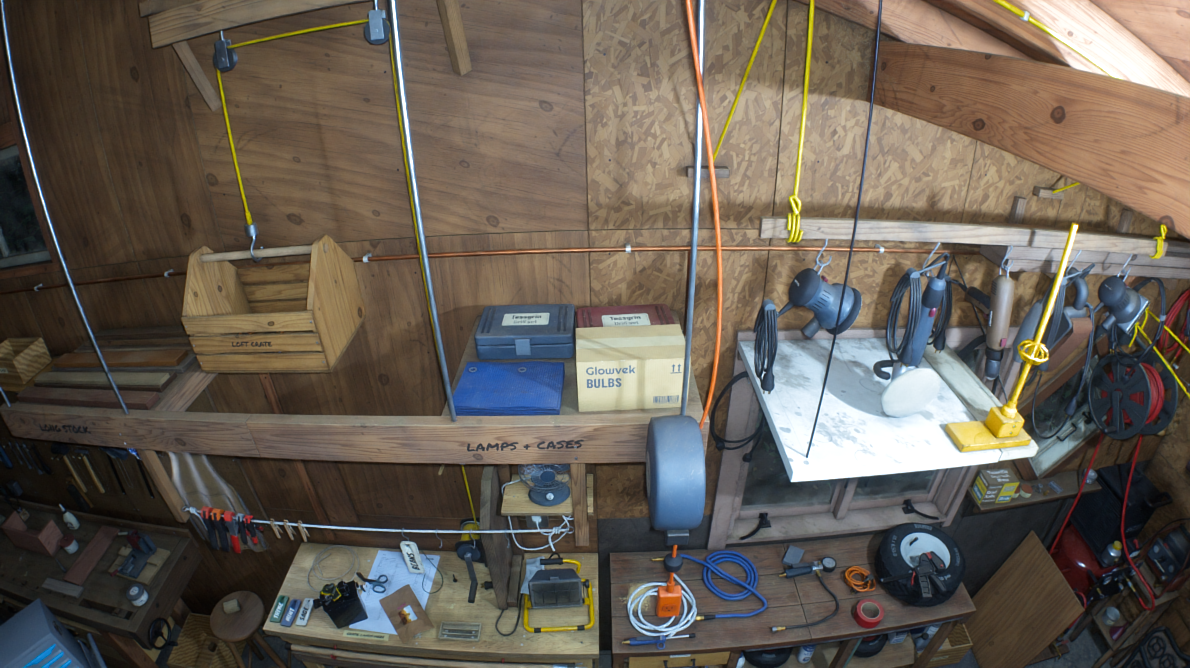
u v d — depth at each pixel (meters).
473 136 1.509
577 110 1.476
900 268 1.705
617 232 1.657
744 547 2.365
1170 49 0.638
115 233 1.612
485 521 1.883
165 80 1.367
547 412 1.315
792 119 1.479
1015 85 0.820
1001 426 1.273
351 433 1.276
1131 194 0.592
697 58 0.767
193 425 1.276
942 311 1.445
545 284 1.741
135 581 2.068
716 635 1.992
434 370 1.901
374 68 1.402
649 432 1.197
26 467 2.229
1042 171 1.514
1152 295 1.734
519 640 2.000
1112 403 1.741
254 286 1.651
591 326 1.548
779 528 2.356
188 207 1.581
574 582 2.082
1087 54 0.711
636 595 2.176
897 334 1.810
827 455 1.328
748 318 1.801
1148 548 2.168
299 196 1.582
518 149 1.530
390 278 1.726
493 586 2.042
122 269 1.684
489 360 1.554
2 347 1.743
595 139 1.517
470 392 1.364
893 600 2.042
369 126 1.484
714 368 1.119
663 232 1.656
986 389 1.527
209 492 2.138
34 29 1.210
